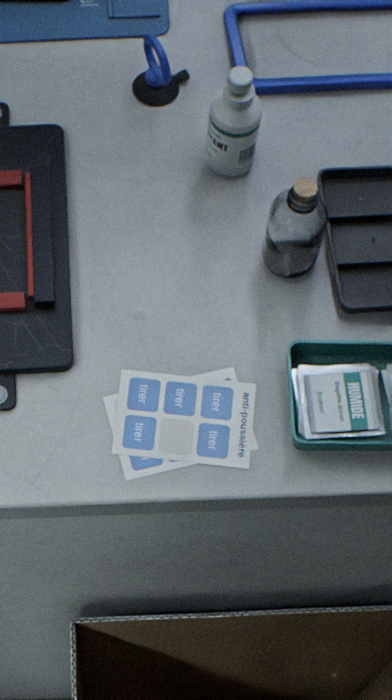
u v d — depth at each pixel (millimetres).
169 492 940
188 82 1010
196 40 1019
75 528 1029
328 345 940
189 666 1442
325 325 963
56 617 1303
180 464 943
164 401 953
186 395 954
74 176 994
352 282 967
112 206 988
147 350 962
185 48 1017
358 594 1255
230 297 969
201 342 963
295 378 950
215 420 949
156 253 978
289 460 942
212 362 959
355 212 979
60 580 1173
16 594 1213
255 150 969
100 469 945
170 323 966
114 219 985
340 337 961
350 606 1300
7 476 946
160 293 972
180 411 951
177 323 966
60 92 1011
